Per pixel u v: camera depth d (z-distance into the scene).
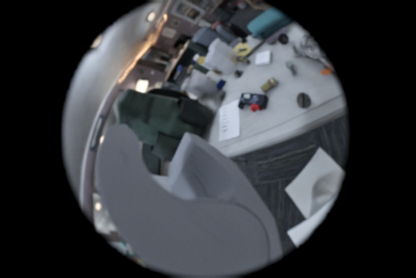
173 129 0.439
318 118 0.156
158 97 0.469
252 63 0.371
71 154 0.834
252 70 0.367
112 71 1.752
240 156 1.228
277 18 0.189
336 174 0.337
